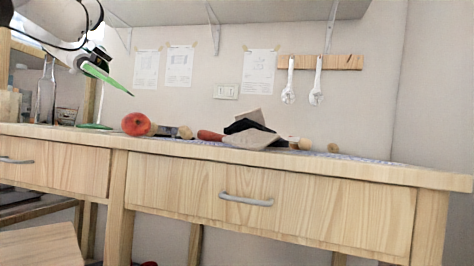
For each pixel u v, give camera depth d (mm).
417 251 347
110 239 490
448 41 563
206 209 430
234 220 416
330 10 804
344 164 350
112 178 490
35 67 1192
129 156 474
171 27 1042
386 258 361
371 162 402
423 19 691
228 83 972
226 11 875
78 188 508
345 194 369
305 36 893
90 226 1104
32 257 310
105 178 489
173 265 1033
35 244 343
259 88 937
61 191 531
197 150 412
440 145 553
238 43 961
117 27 1110
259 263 934
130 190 473
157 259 1054
